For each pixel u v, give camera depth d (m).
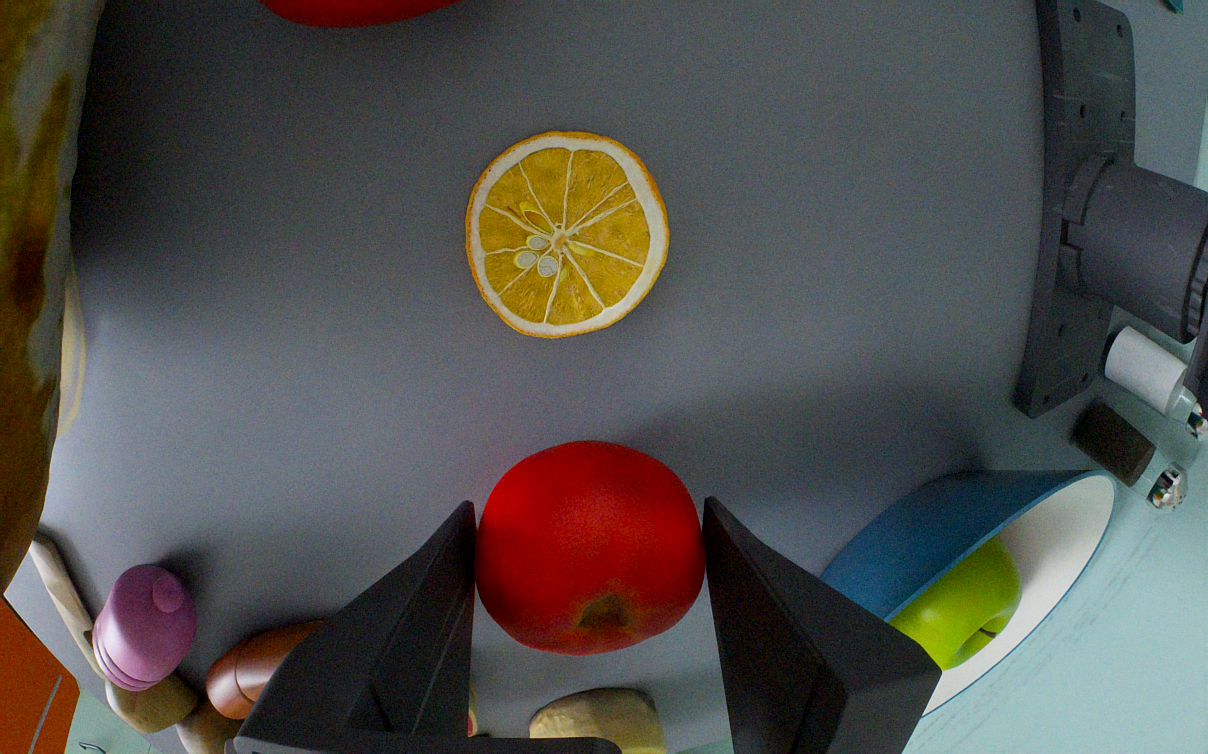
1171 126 0.121
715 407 0.155
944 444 0.204
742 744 0.107
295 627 0.148
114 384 0.082
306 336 0.102
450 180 0.093
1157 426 0.237
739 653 0.110
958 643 0.176
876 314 0.150
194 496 0.112
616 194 0.105
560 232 0.106
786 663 0.085
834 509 0.206
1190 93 0.107
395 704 0.068
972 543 0.143
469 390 0.127
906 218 0.131
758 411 0.161
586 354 0.131
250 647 0.138
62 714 0.257
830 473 0.191
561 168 0.098
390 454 0.130
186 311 0.083
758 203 0.118
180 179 0.064
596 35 0.082
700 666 0.258
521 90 0.085
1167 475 0.181
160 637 0.101
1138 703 0.242
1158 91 0.107
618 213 0.108
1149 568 0.248
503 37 0.076
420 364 0.118
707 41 0.088
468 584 0.117
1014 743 0.371
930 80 0.102
